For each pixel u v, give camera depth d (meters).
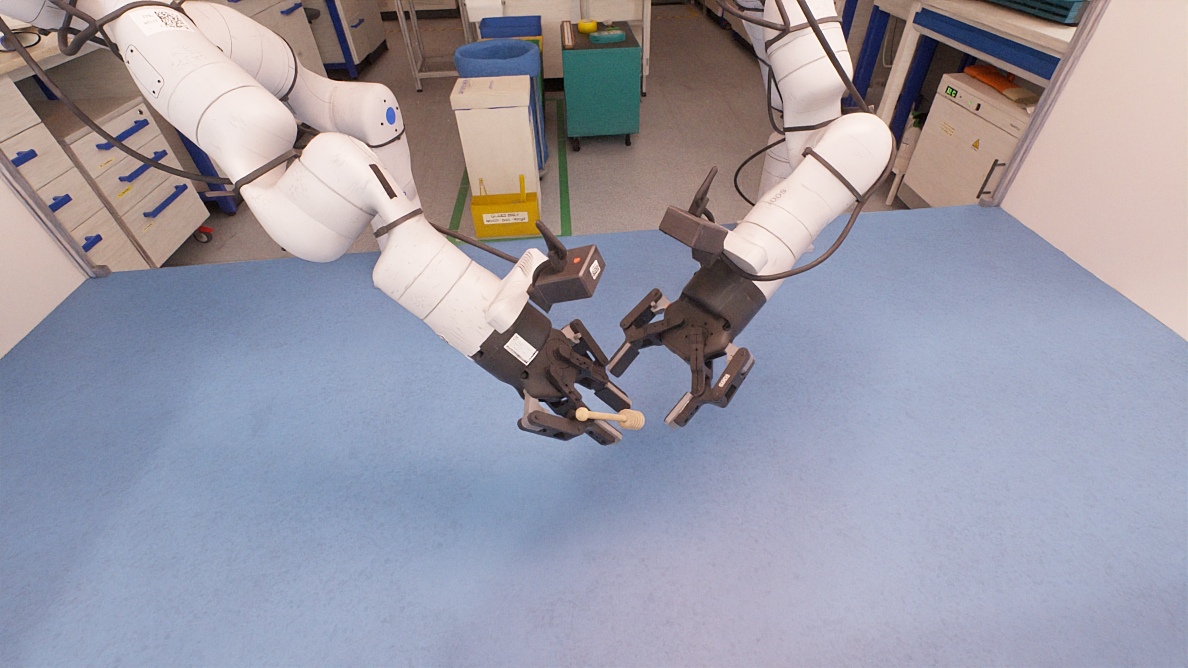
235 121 0.388
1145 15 0.829
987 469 0.651
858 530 0.596
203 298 0.955
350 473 0.669
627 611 0.537
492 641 0.519
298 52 3.280
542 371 0.482
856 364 0.792
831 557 0.574
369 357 0.828
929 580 0.553
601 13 3.620
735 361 0.488
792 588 0.550
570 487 0.646
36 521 0.629
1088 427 0.695
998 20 1.759
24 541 0.610
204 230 2.381
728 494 0.634
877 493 0.630
